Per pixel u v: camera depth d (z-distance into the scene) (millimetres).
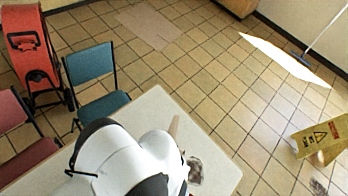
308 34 3367
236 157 2017
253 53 3130
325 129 2016
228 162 1117
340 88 3129
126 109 1160
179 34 2953
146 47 2642
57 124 1792
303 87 2927
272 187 1921
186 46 2847
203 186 1009
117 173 310
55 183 870
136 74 2337
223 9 3684
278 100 2643
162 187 320
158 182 320
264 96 2625
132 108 1173
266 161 2070
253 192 1850
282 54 3305
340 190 2076
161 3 3346
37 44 1387
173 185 466
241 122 2288
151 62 2506
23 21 1389
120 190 298
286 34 3597
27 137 1672
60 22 2540
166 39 2819
